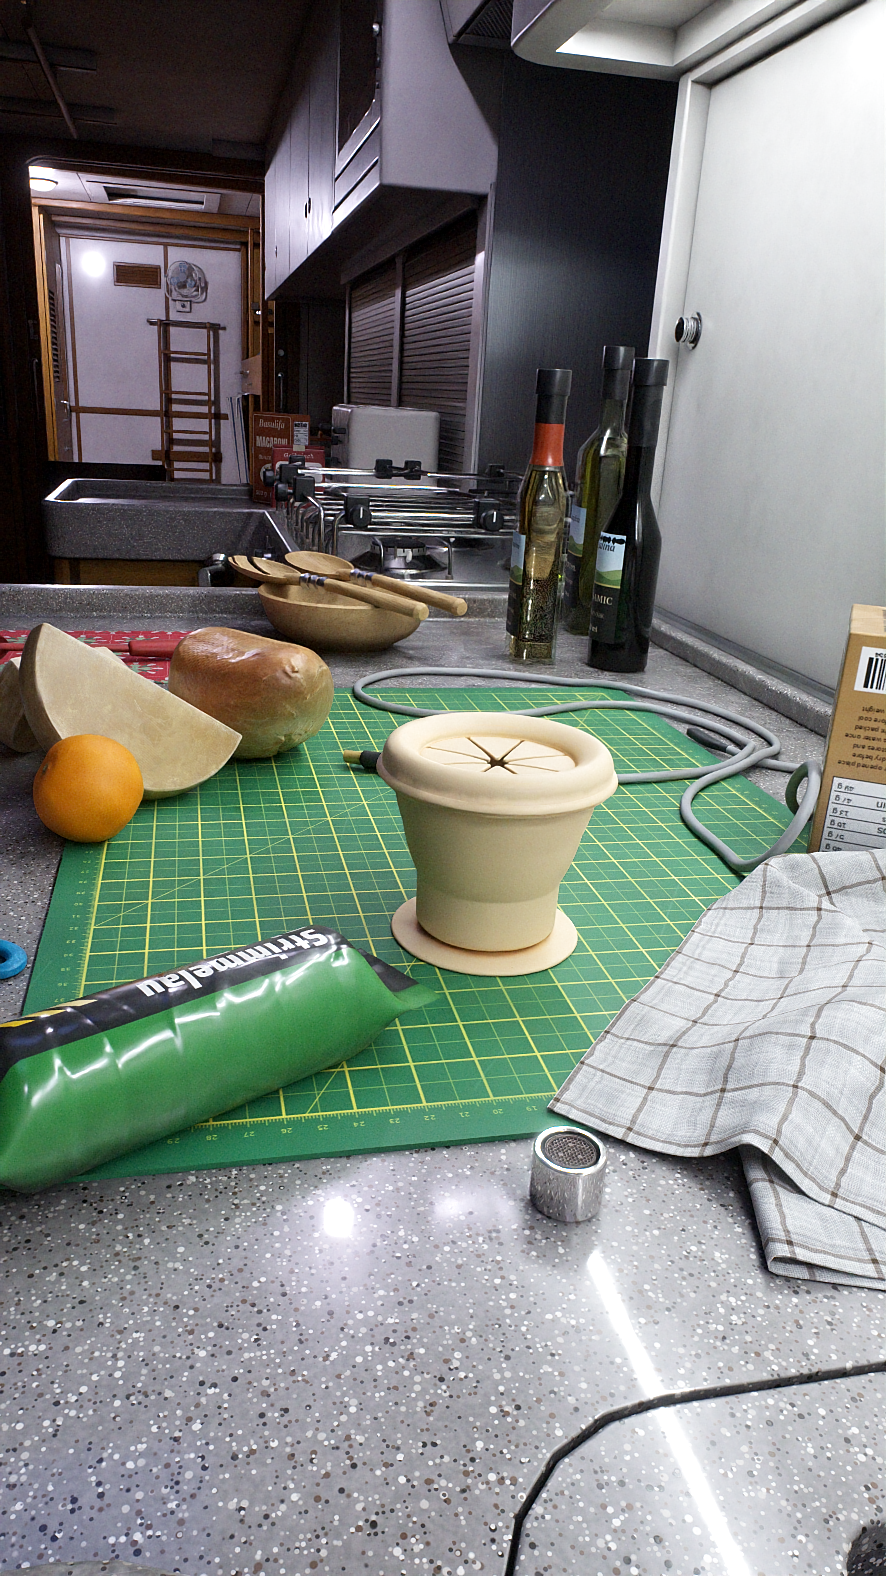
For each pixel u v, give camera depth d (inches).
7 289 167.73
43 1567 8.11
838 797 22.49
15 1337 11.39
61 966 18.40
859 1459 10.60
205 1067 13.70
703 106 43.71
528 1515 9.91
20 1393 10.77
